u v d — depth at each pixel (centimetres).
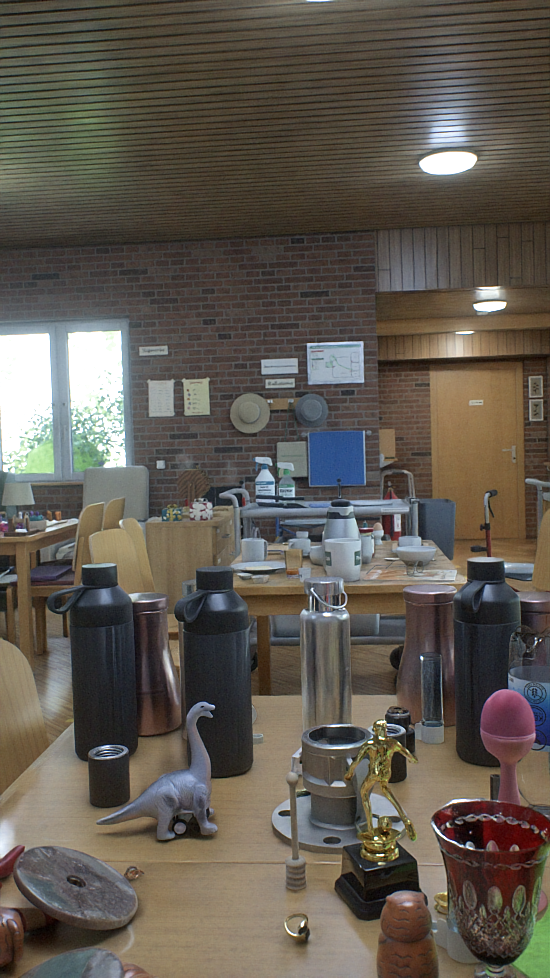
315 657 124.3
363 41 376.5
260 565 306.9
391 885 78.9
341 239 708.3
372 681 428.1
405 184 584.3
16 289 734.4
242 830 96.8
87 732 119.1
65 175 545.2
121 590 121.9
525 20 361.6
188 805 95.5
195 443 726.5
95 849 93.2
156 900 82.3
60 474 747.0
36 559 658.4
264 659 381.5
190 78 407.3
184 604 109.3
